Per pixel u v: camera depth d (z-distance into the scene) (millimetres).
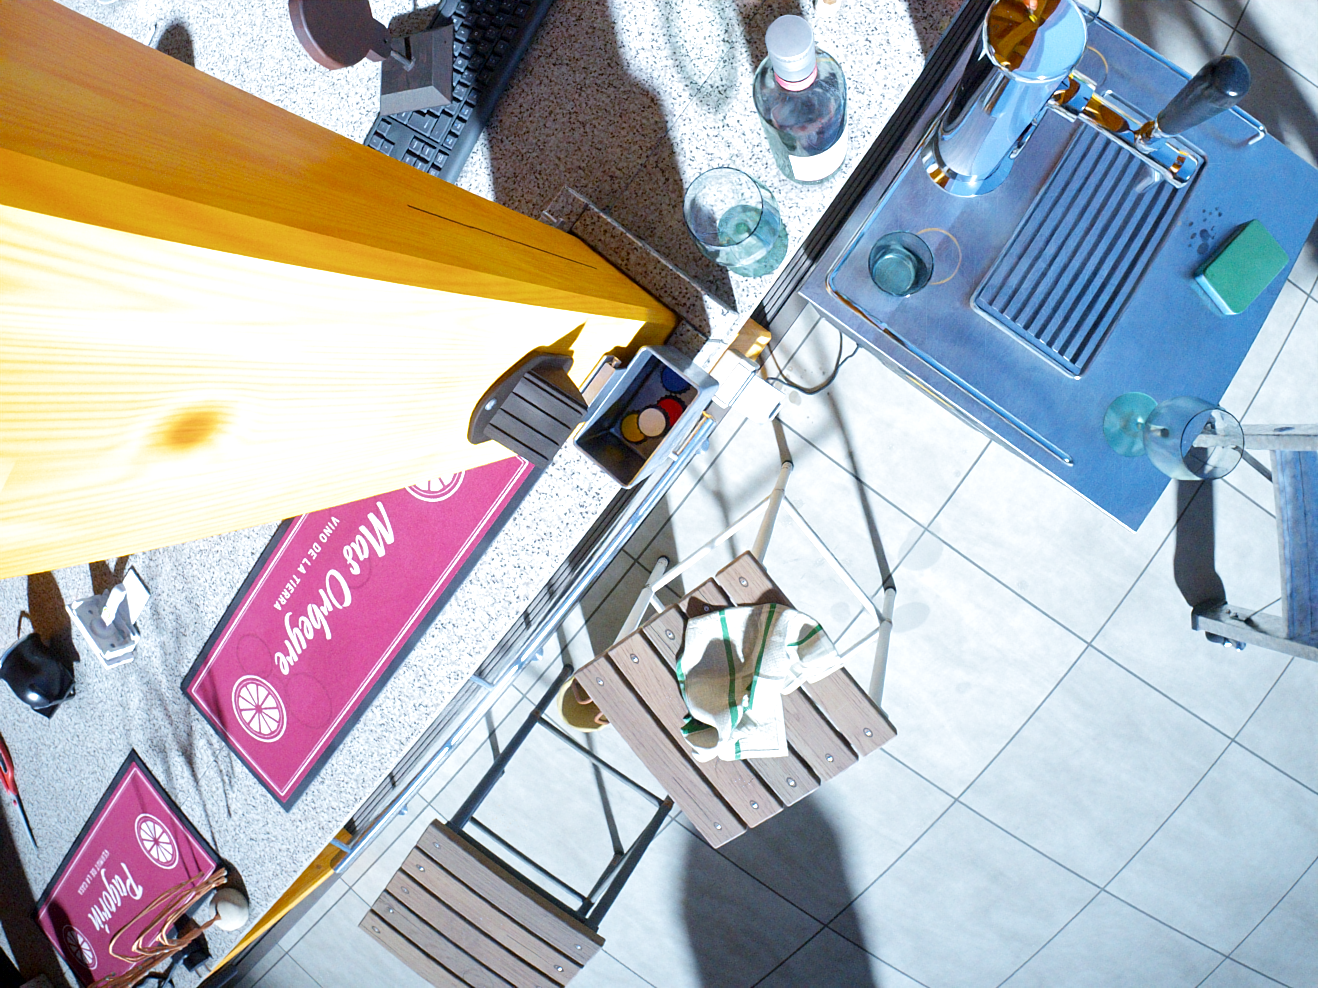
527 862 1273
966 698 1383
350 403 283
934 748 1369
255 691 768
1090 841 1233
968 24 1710
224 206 187
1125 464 741
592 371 554
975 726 1363
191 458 214
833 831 1364
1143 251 784
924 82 1703
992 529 1458
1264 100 1514
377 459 333
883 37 789
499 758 1183
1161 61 786
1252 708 1224
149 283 165
